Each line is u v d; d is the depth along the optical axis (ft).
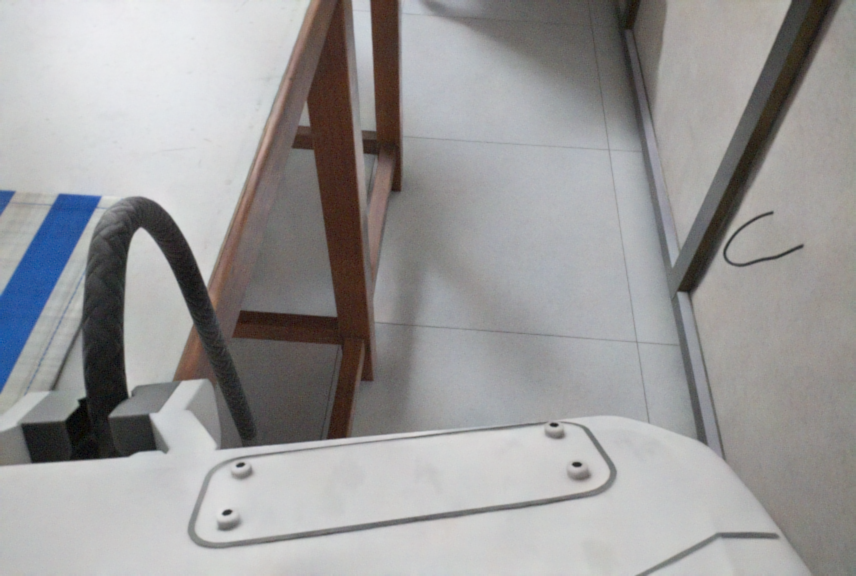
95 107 1.325
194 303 0.735
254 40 1.490
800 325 3.157
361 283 3.524
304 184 5.407
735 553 0.198
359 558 0.231
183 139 1.272
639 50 6.468
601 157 5.729
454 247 5.028
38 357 0.953
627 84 6.407
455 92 6.250
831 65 3.022
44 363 0.947
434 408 4.171
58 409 0.431
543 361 4.414
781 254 3.239
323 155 2.881
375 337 4.181
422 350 4.438
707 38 4.649
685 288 4.636
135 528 0.254
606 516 0.240
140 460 0.306
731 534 0.207
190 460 0.301
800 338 3.148
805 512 2.978
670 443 0.276
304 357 4.377
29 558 0.240
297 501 0.264
